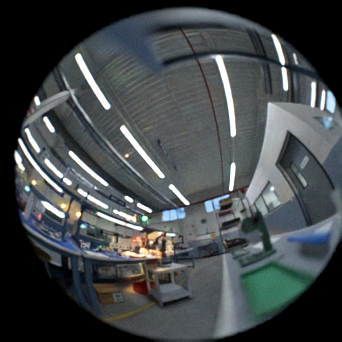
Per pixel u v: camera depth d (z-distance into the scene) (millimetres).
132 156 3988
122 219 1451
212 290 804
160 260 1106
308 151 629
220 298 507
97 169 2697
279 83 1426
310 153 592
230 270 310
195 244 4917
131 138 2364
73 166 3516
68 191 640
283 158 1452
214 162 4964
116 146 3462
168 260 1164
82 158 2114
